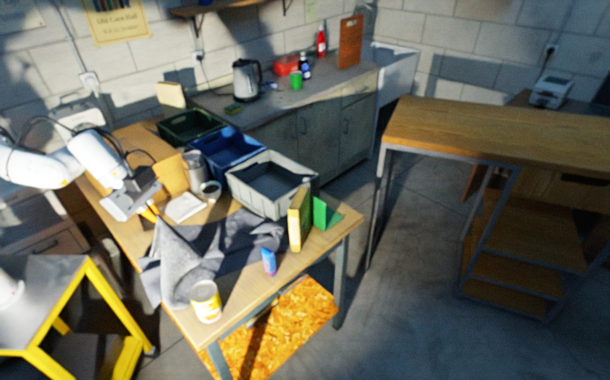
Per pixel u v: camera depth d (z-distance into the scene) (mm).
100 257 1840
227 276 1090
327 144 2464
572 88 2199
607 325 1787
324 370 1676
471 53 2546
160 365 1733
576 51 2096
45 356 1046
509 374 1622
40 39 1534
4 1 1396
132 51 1819
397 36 2913
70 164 764
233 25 2152
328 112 2299
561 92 2027
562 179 1444
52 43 1572
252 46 2321
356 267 2159
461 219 2450
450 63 2694
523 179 1358
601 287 1965
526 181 1358
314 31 2647
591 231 2067
